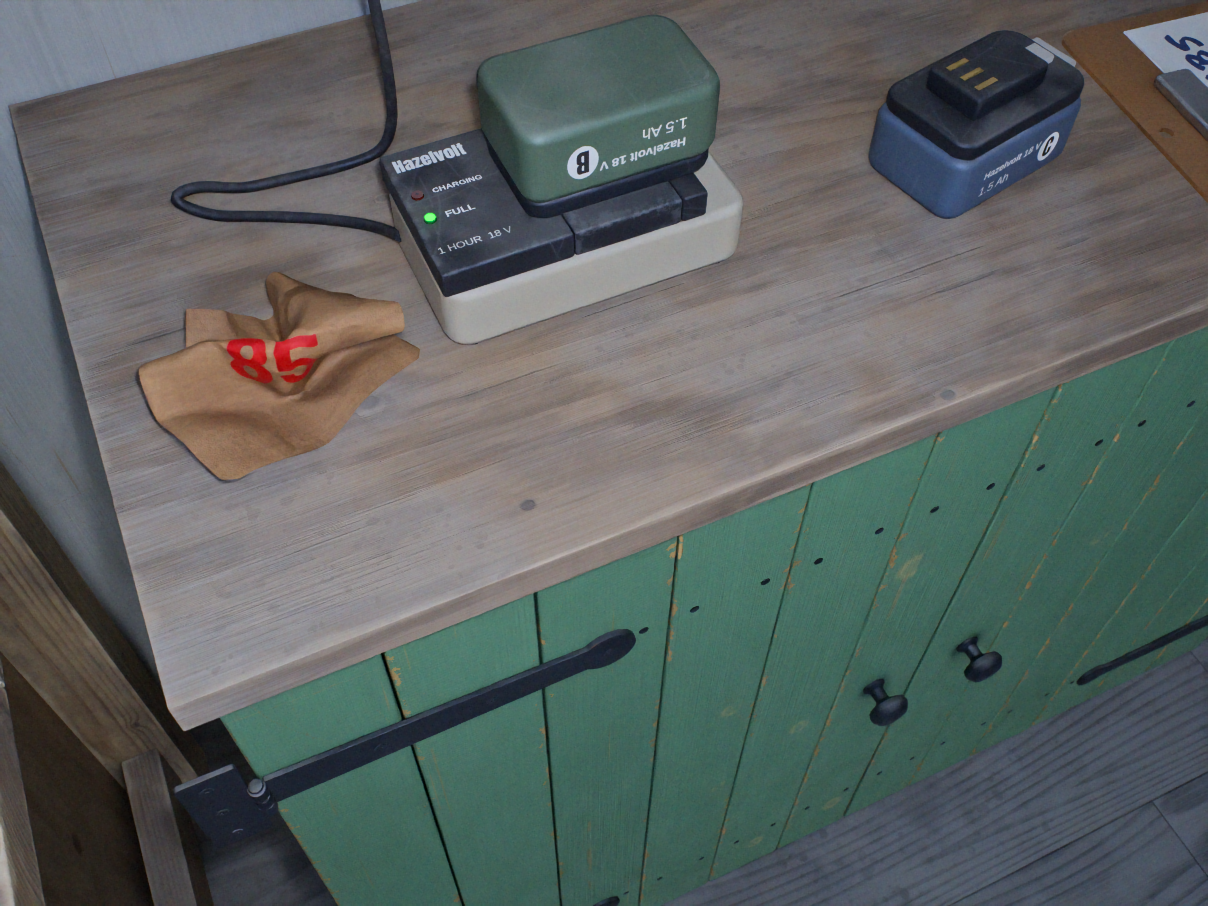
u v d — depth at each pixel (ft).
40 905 1.596
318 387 2.061
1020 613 3.303
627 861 3.493
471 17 2.715
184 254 2.265
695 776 3.154
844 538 2.388
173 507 1.929
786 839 4.149
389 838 2.556
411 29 2.687
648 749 2.836
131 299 2.196
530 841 2.975
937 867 4.453
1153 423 2.641
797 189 2.384
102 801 3.825
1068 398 2.341
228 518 1.917
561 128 1.900
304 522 1.913
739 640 2.560
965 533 2.656
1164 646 4.412
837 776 3.793
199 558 1.873
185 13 2.550
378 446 2.003
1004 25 2.711
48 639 3.360
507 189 2.079
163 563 1.867
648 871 3.679
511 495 1.947
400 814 2.482
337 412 2.019
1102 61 2.619
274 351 1.914
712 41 2.669
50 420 3.252
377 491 1.950
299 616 1.814
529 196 1.983
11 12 2.394
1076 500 2.821
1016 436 2.372
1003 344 2.146
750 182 2.395
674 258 2.166
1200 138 2.469
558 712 2.433
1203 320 2.254
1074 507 2.841
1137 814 4.576
